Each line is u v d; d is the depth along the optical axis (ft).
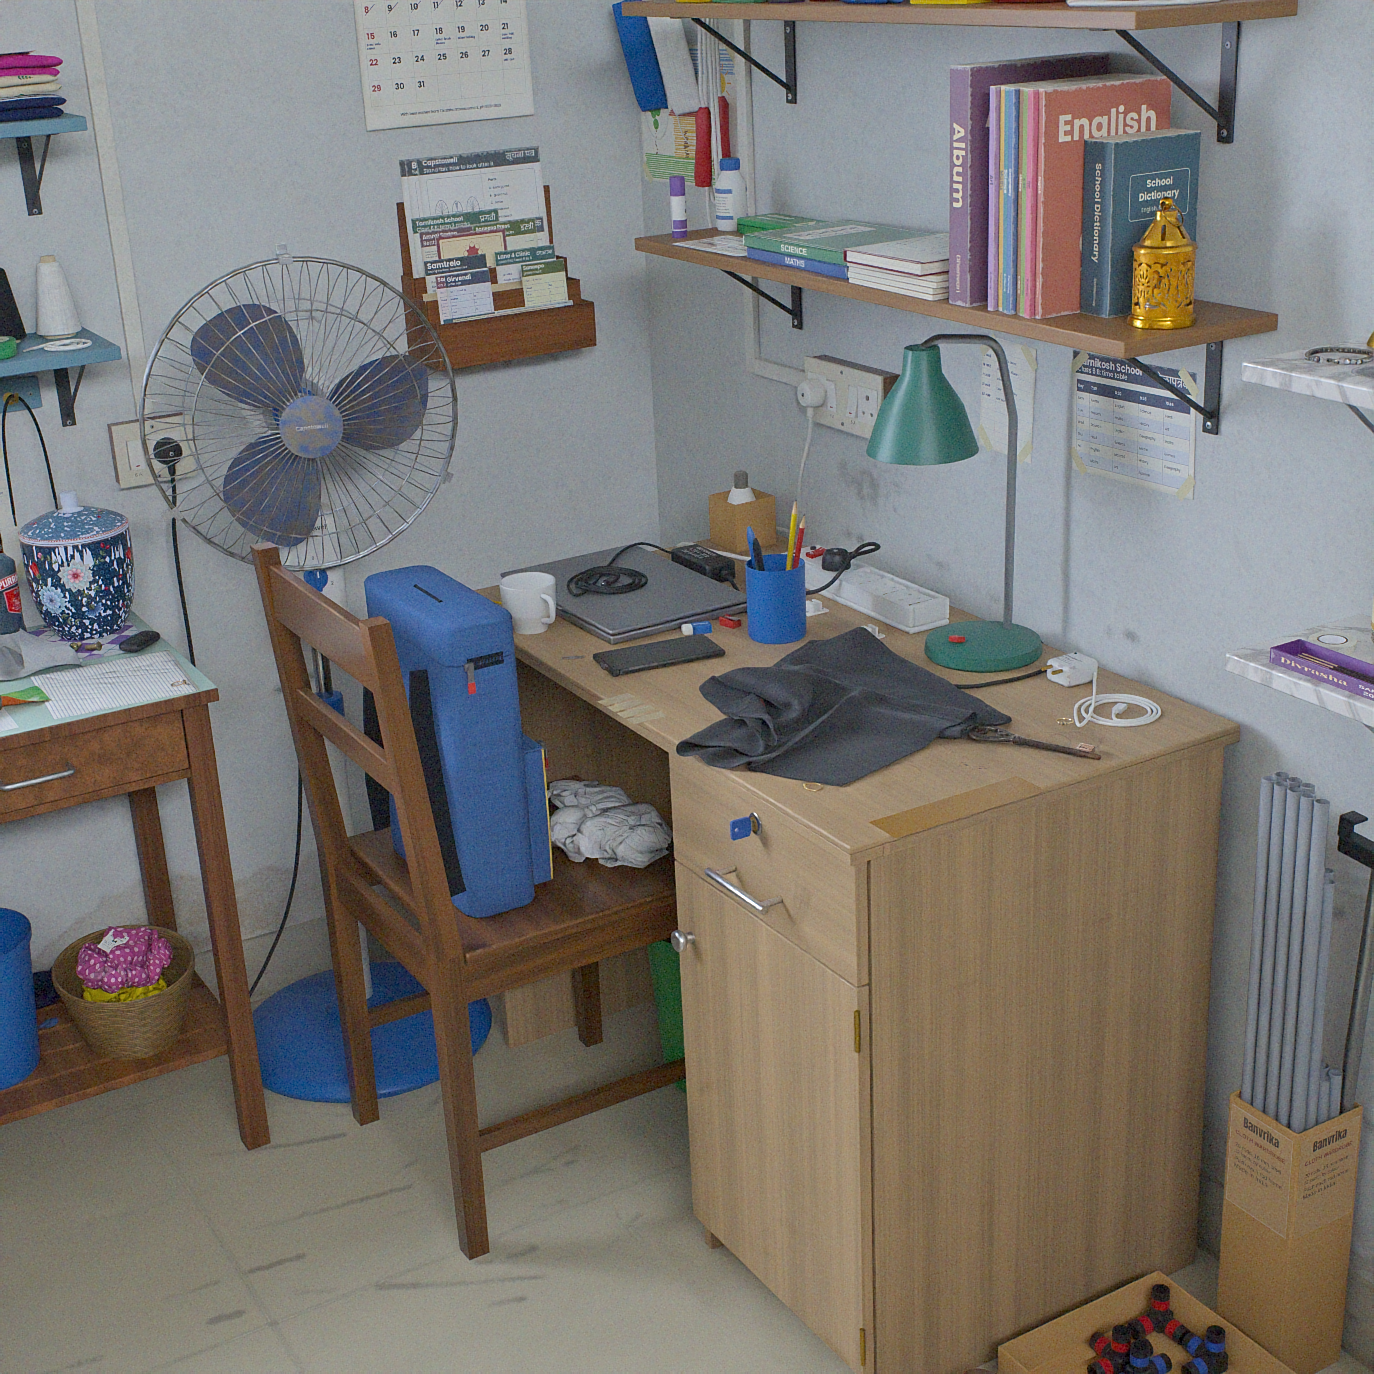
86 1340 8.223
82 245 9.200
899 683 8.001
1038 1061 7.480
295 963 10.859
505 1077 9.958
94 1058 9.306
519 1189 9.068
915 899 6.904
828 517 9.733
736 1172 8.065
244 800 10.445
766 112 9.414
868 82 8.679
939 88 8.270
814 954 7.104
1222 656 7.569
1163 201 6.720
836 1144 7.278
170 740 8.646
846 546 9.652
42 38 8.851
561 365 10.659
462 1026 8.212
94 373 9.398
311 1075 9.861
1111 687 7.875
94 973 9.208
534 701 9.674
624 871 8.752
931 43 8.250
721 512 9.806
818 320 9.426
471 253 10.123
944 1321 7.638
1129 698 7.733
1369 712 6.127
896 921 6.888
